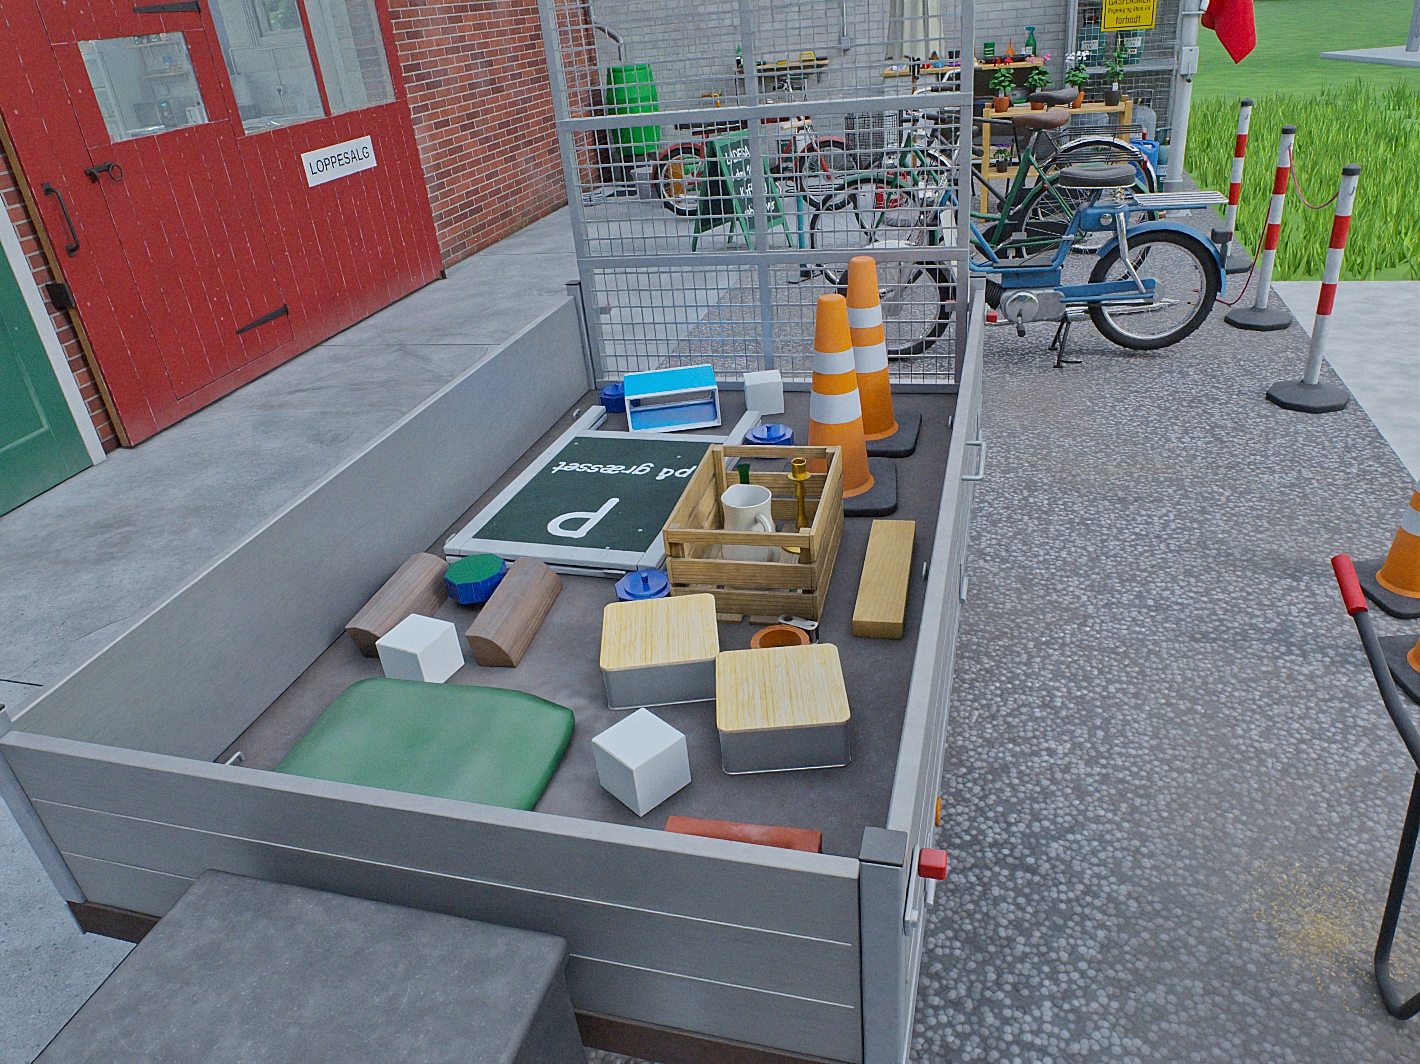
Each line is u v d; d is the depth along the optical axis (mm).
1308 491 3221
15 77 3905
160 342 4691
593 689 1732
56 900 2150
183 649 1572
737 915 1015
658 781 1451
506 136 8013
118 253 4434
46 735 1343
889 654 1740
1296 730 2259
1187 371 4222
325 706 1759
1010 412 4010
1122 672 2504
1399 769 2120
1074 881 1952
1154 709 2371
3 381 4027
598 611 1952
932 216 4242
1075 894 1924
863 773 1487
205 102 4862
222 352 5074
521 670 1801
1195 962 1766
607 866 1033
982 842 2063
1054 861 2000
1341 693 2353
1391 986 1661
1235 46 6100
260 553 1729
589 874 1047
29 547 3763
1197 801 2102
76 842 1322
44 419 4208
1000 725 2375
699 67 9407
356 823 1118
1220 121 9928
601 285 6418
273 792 1134
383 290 6365
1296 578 2793
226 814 1184
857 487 2240
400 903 1173
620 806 1474
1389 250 5554
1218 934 1812
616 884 1043
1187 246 4138
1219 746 2239
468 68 7400
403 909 1116
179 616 1561
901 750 1089
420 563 2050
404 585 1979
